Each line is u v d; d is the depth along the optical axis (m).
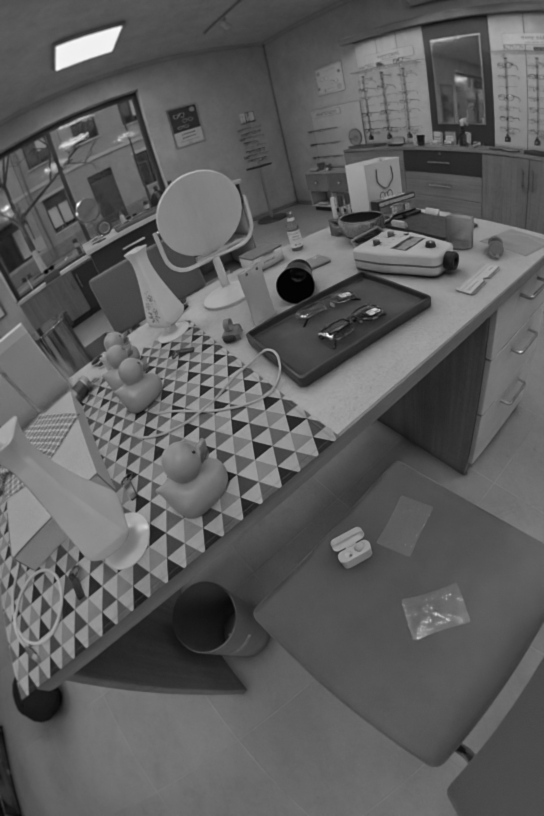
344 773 0.550
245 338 0.634
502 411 1.111
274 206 4.448
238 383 0.537
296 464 0.410
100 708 0.636
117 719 0.619
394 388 0.482
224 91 2.987
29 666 0.213
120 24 1.110
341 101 2.947
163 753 0.561
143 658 0.475
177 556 0.335
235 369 0.566
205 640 0.748
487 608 0.475
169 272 1.117
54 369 0.574
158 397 0.547
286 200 4.530
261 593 0.967
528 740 0.187
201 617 0.792
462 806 0.160
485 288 0.648
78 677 0.283
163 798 0.440
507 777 0.159
